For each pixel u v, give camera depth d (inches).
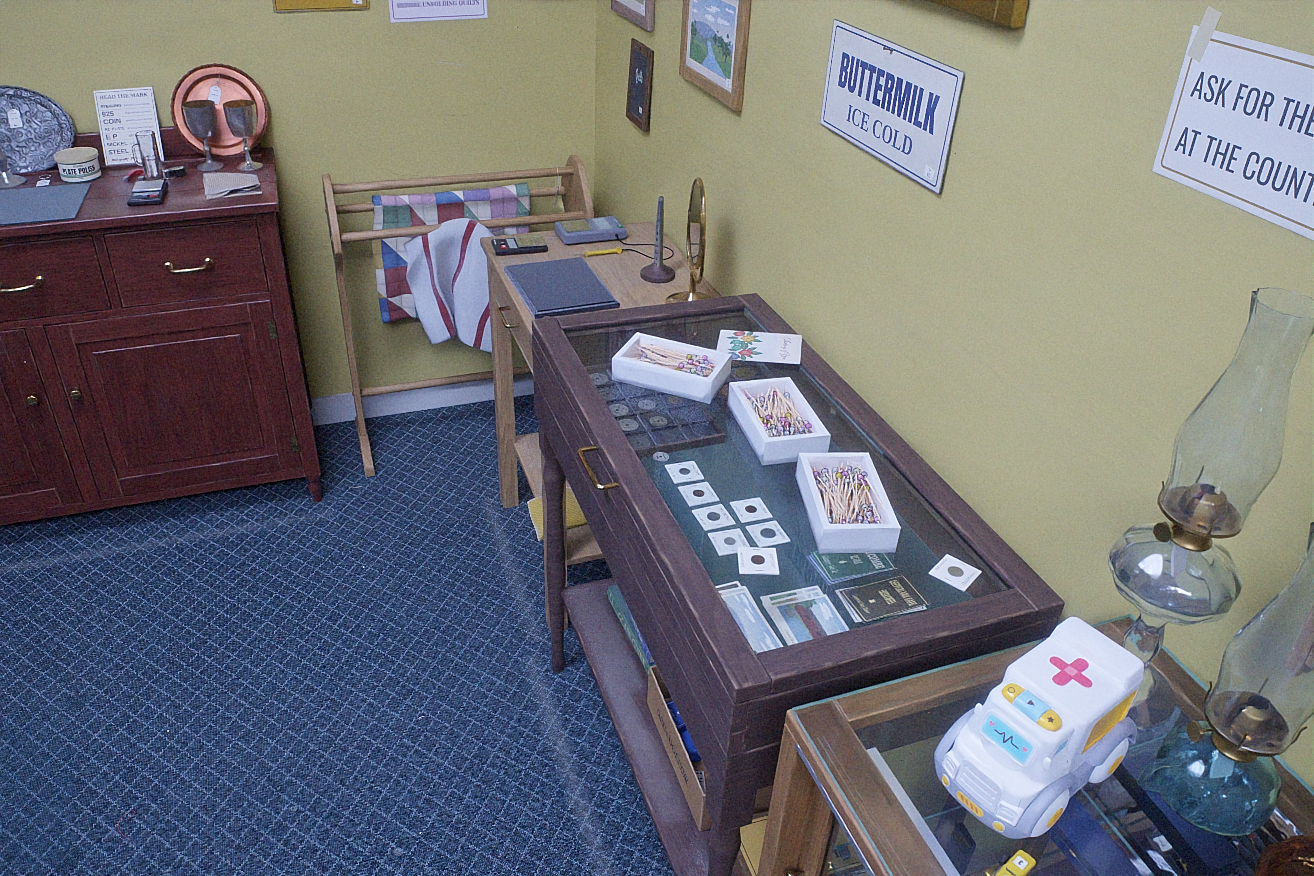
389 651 91.22
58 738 80.76
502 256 90.42
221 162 97.71
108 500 100.05
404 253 109.76
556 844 75.24
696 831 65.32
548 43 107.30
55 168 94.82
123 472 99.20
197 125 92.77
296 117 102.36
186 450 100.18
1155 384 42.33
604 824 76.94
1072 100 44.18
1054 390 48.51
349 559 101.68
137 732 81.83
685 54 84.26
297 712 84.65
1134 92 40.76
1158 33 39.06
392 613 95.41
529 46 106.78
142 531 103.72
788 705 44.74
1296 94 33.87
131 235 86.97
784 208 72.78
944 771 35.70
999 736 33.93
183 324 93.00
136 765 79.05
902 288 59.82
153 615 93.44
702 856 63.76
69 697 84.46
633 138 102.16
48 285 86.68
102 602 94.51
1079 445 47.43
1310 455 35.73
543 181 115.80
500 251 90.18
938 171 54.16
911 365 60.23
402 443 119.85
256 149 101.50
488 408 127.41
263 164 97.60
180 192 90.27
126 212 85.71
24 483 96.05
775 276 76.01
